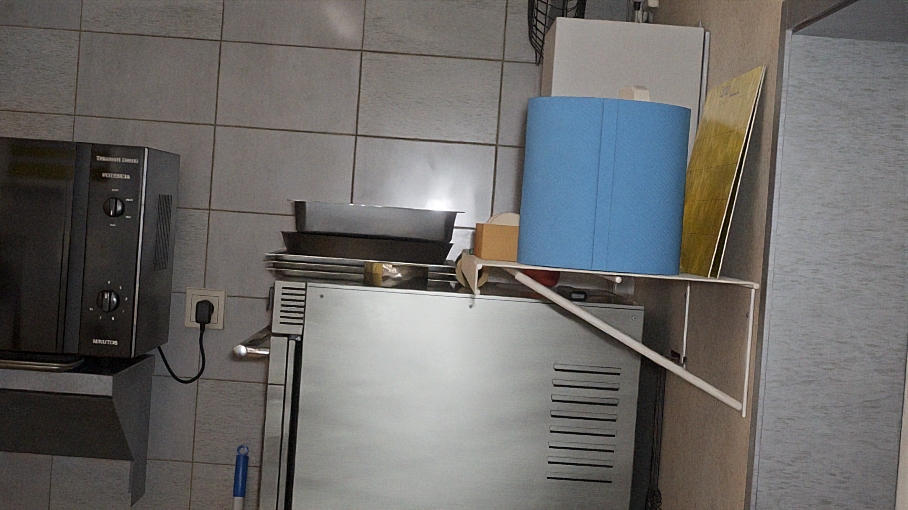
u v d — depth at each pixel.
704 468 2.353
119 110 3.756
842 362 1.968
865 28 1.855
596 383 2.739
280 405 2.736
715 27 2.529
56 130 3.755
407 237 2.993
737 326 2.182
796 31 1.932
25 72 3.751
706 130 2.426
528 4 3.520
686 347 2.592
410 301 2.735
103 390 3.270
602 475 2.744
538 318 2.738
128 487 3.776
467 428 2.741
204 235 3.765
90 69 3.753
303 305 2.733
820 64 1.960
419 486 2.742
